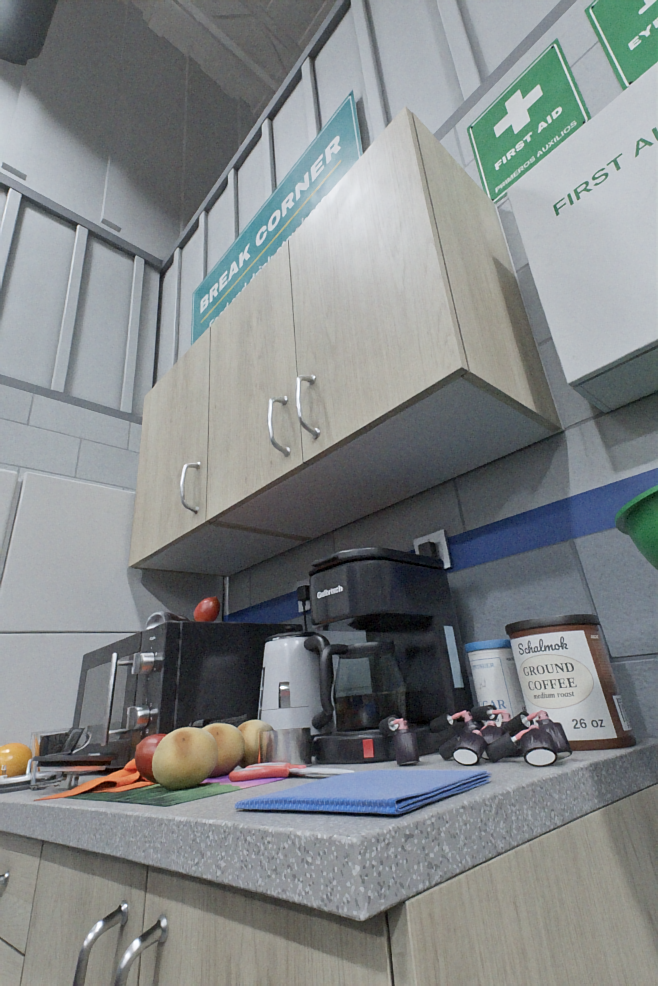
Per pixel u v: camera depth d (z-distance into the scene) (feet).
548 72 3.869
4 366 7.380
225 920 1.485
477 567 3.307
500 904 1.270
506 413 2.820
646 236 2.507
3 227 8.110
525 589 3.038
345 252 3.348
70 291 8.472
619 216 2.634
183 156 11.768
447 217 3.008
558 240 2.862
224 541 4.428
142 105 11.495
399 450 3.115
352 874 1.045
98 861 2.119
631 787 1.941
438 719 2.490
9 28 8.954
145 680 3.365
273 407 3.580
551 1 4.164
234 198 8.110
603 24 3.611
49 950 2.242
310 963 1.236
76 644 4.423
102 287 9.036
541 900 1.376
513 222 3.776
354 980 1.141
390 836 1.119
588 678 2.231
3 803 2.751
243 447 3.768
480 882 1.251
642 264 2.486
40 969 2.260
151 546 4.584
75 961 2.057
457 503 3.539
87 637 4.498
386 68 5.750
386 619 2.810
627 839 1.783
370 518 4.145
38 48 9.580
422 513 3.750
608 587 2.715
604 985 1.423
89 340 8.457
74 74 10.412
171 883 1.717
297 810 1.415
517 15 4.411
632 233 2.562
